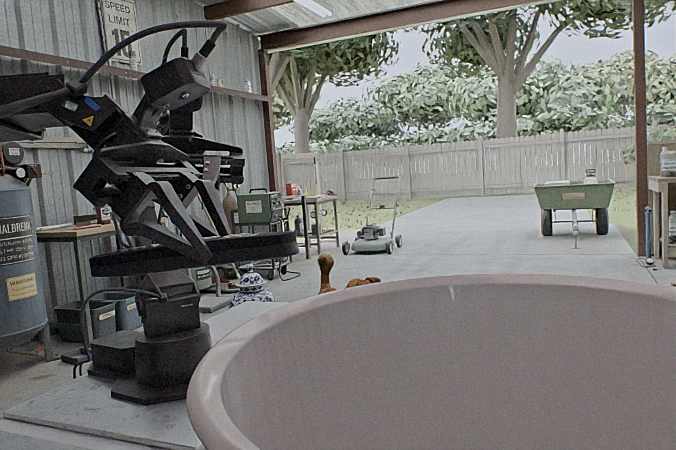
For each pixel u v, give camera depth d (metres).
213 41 0.464
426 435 0.369
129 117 0.471
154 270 0.459
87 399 0.835
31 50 4.093
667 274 4.705
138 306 0.868
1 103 0.472
